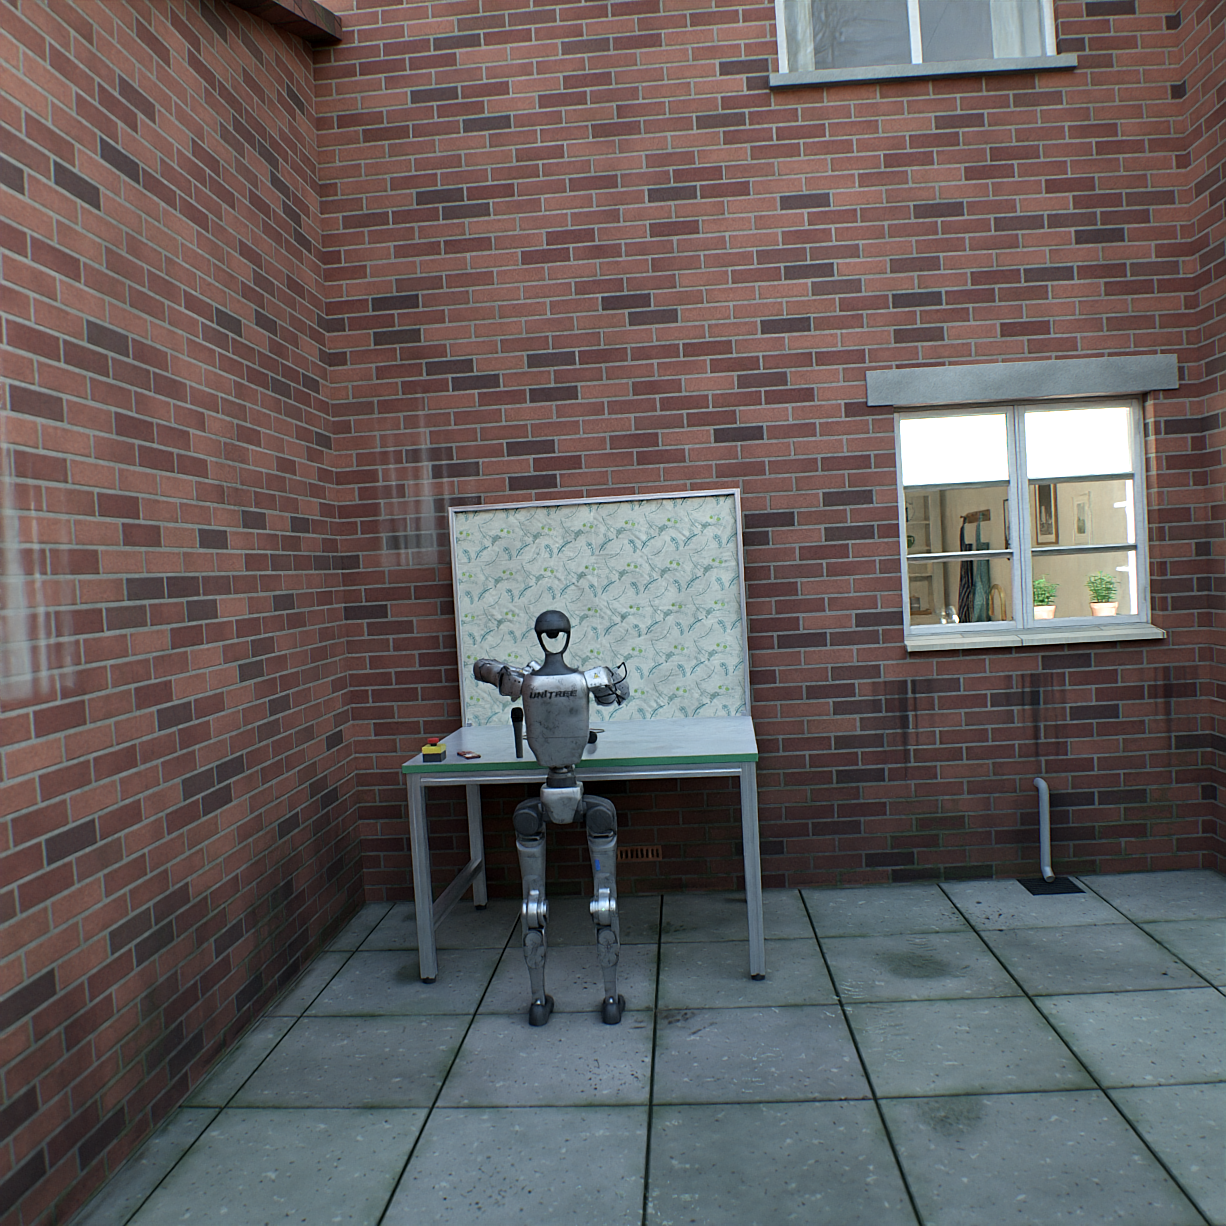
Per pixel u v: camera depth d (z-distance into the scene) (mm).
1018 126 4261
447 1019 3340
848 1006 3259
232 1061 3098
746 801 3485
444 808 4576
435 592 4532
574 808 3221
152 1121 2698
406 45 4426
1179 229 4234
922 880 4442
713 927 4060
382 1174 2456
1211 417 4173
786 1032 3107
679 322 4402
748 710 4307
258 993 3427
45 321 2429
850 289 4344
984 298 4306
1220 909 3861
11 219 2306
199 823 3091
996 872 4417
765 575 4427
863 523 4387
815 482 4393
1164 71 4206
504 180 4425
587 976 3639
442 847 4585
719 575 4307
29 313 2366
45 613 2381
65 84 2536
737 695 4324
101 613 2621
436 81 4425
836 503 4391
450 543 4410
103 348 2686
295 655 3952
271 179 3924
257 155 3792
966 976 3430
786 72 4367
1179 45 4180
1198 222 4158
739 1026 3169
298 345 4148
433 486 4510
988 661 4377
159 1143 2633
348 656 4574
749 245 4365
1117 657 4338
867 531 4388
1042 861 4322
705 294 4388
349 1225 2257
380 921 4370
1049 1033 2973
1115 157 4238
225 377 3441
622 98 4372
